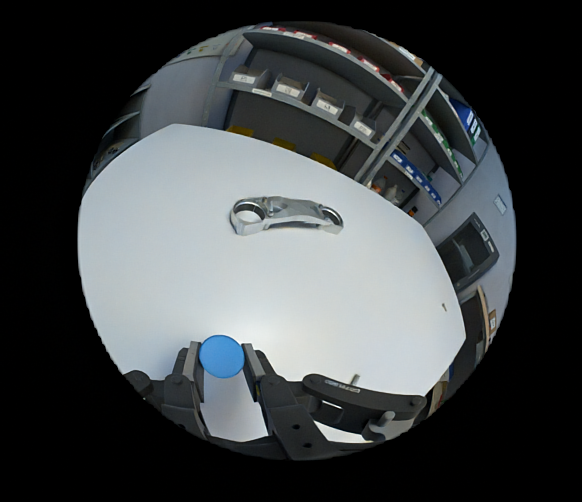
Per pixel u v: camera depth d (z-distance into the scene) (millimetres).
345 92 719
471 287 926
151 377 62
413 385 156
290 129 960
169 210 191
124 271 109
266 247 233
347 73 516
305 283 222
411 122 533
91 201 92
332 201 418
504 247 511
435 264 570
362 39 231
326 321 197
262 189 318
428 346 234
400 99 461
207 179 268
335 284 244
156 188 199
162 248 156
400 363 186
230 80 413
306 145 1065
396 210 713
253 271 200
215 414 71
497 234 645
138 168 199
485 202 826
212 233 206
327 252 282
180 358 51
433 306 344
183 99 614
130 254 125
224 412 77
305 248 265
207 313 142
